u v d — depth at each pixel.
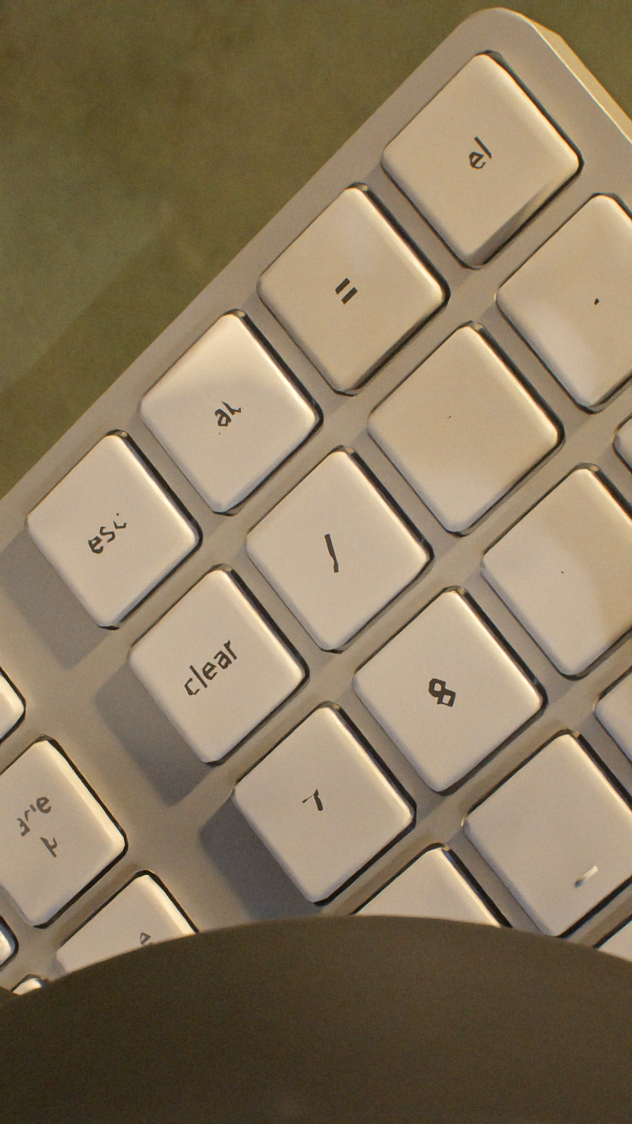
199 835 0.301
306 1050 0.112
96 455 0.299
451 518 0.283
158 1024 0.119
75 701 0.306
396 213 0.284
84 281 0.311
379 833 0.290
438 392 0.282
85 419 0.301
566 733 0.285
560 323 0.276
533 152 0.275
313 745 0.292
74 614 0.305
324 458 0.291
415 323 0.283
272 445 0.290
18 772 0.307
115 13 0.306
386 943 0.127
